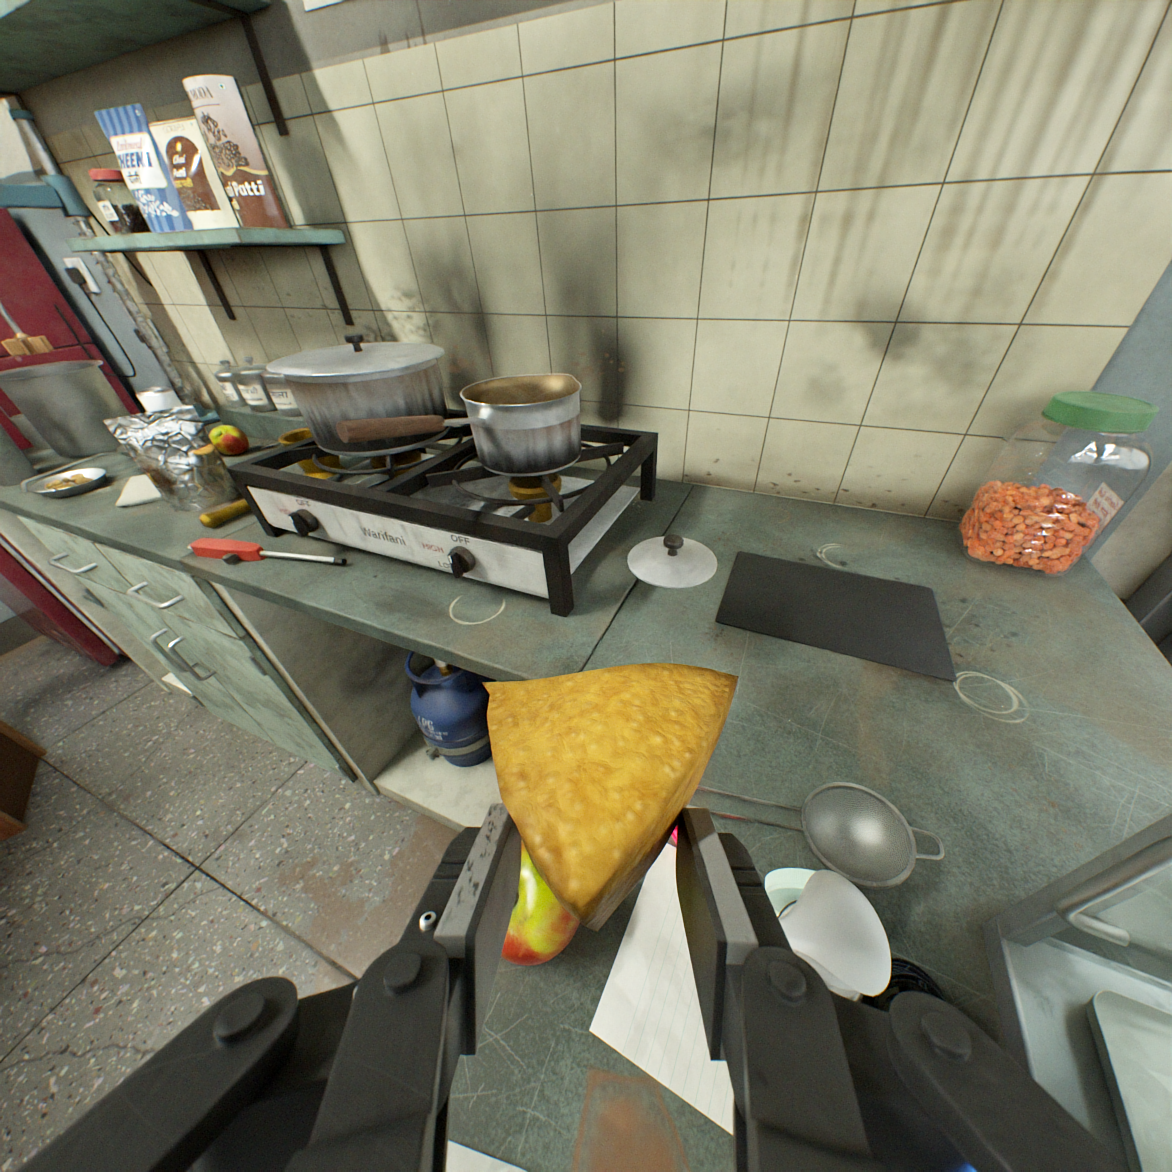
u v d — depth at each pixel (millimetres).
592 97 630
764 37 536
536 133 679
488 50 644
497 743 105
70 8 678
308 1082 54
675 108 603
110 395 1131
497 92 669
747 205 631
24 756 1345
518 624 584
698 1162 239
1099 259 535
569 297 797
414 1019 56
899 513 792
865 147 556
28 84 960
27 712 1542
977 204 547
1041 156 507
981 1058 54
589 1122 251
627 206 687
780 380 742
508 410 573
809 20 516
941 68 499
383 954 65
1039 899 271
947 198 554
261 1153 53
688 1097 257
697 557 466
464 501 823
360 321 1008
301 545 760
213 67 817
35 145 971
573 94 636
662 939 315
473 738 1156
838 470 789
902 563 673
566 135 666
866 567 667
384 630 587
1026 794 391
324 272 970
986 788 396
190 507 867
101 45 812
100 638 1617
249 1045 53
